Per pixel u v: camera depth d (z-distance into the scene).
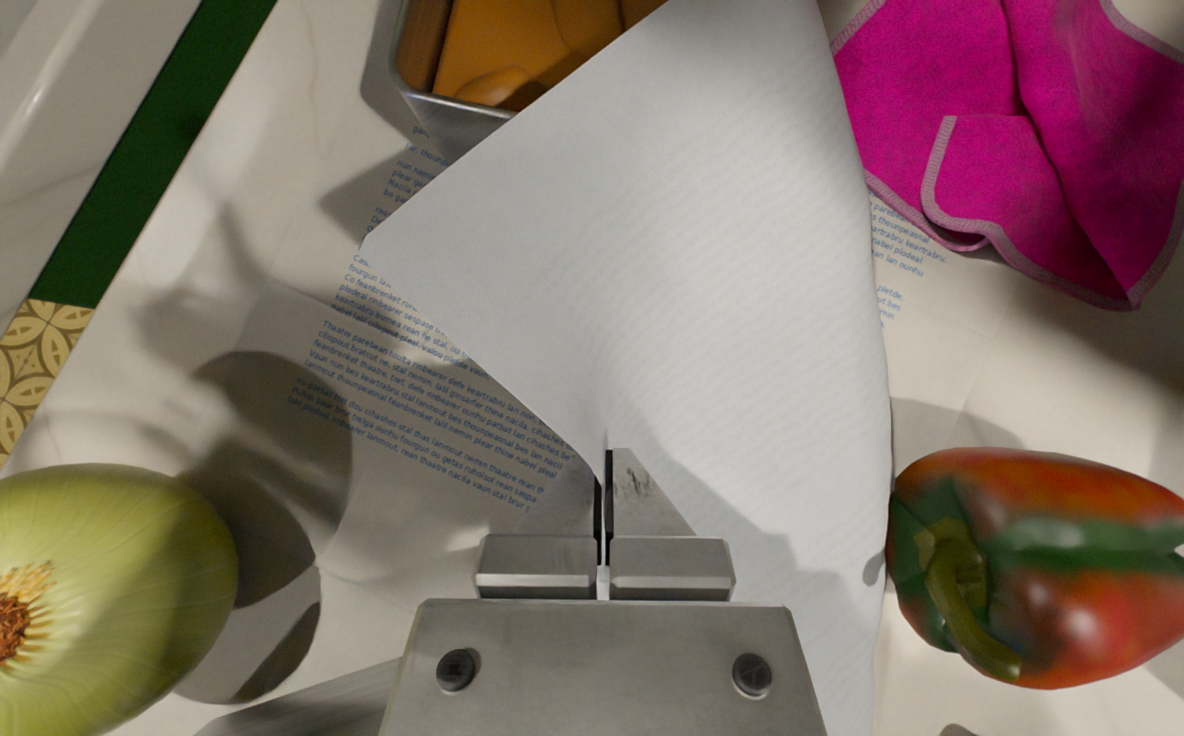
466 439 0.210
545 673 0.079
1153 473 0.208
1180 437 0.208
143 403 0.213
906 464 0.208
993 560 0.149
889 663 0.208
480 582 0.098
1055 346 0.209
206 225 0.214
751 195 0.153
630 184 0.148
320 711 0.177
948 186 0.200
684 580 0.097
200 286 0.214
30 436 0.213
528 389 0.111
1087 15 0.187
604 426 0.144
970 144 0.200
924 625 0.171
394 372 0.211
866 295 0.164
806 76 0.156
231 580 0.184
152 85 0.259
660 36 0.141
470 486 0.210
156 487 0.174
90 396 0.213
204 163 0.215
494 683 0.078
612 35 0.169
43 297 0.264
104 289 0.291
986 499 0.150
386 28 0.213
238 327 0.213
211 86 0.286
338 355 0.211
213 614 0.175
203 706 0.210
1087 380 0.209
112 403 0.213
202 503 0.185
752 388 0.167
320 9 0.215
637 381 0.159
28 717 0.141
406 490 0.210
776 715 0.075
